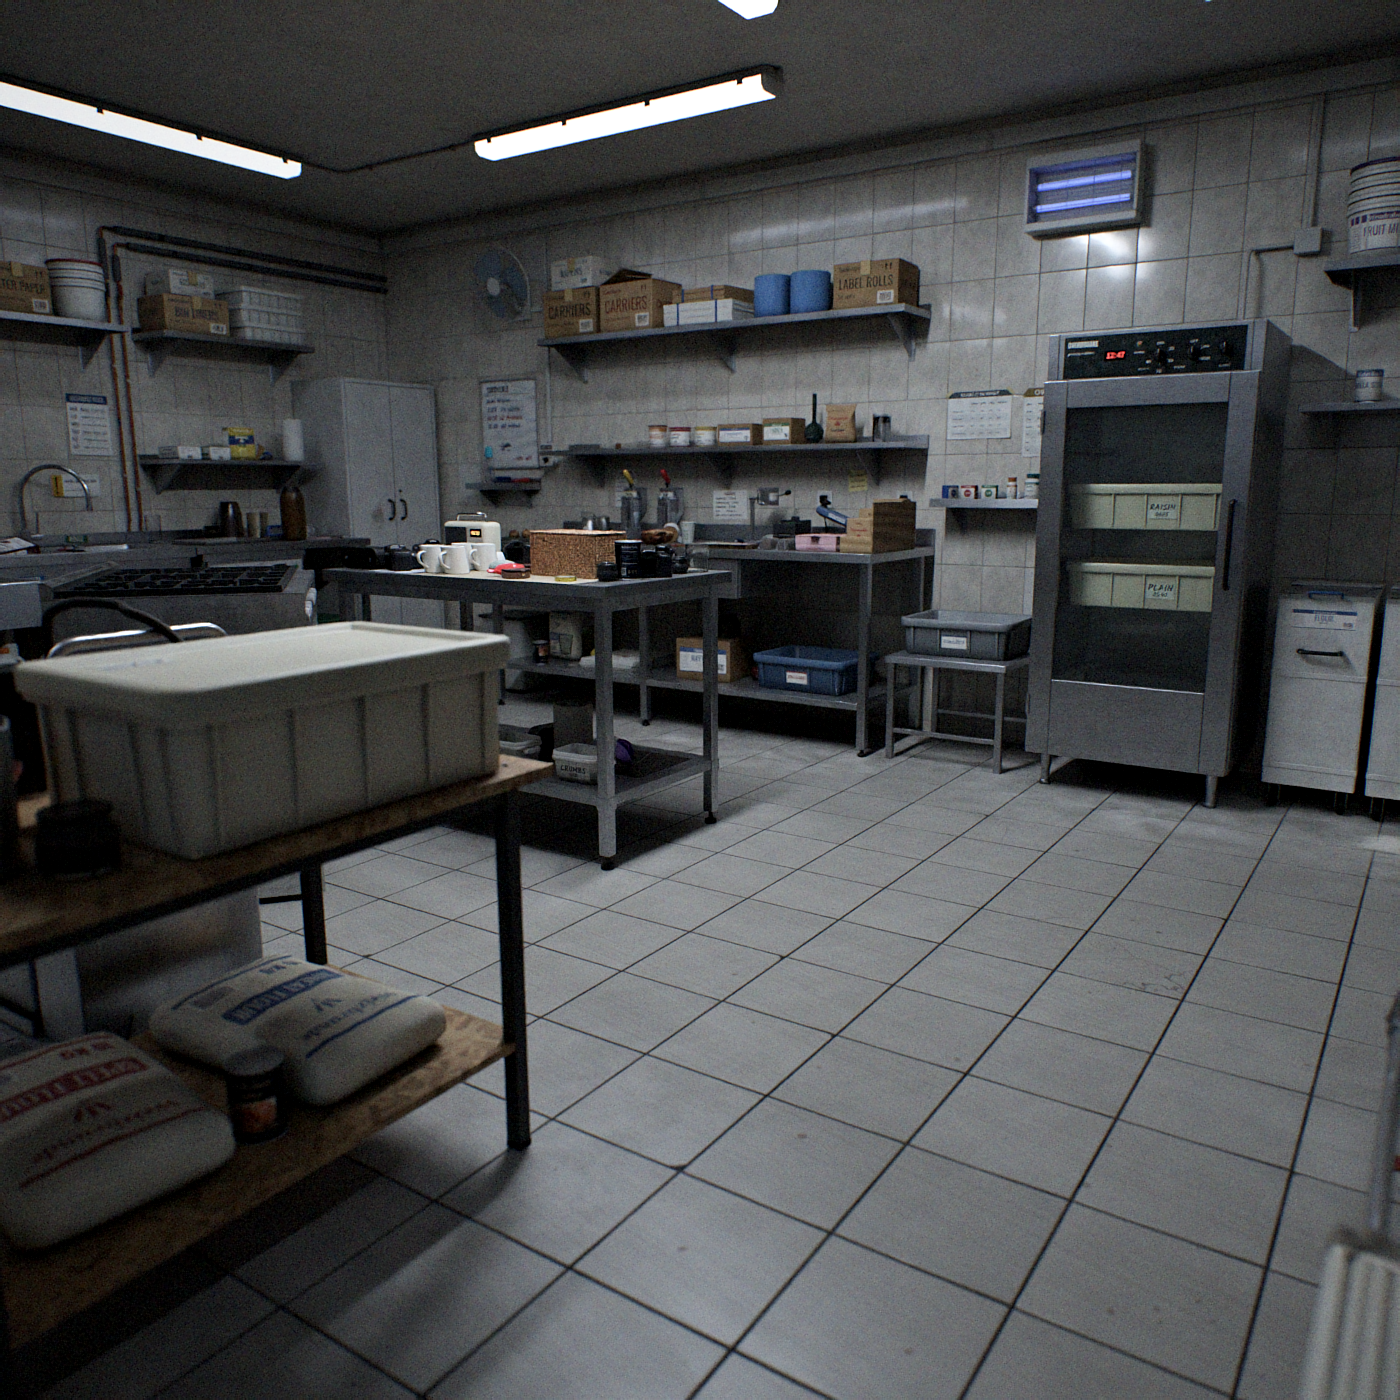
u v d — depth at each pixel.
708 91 4.363
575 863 3.594
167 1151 1.543
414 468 6.863
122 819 1.511
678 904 3.240
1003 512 5.103
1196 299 4.524
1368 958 2.856
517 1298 1.673
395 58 4.151
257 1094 1.673
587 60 4.177
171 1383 1.519
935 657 4.809
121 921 1.370
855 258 5.305
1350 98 4.134
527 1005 2.614
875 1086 2.258
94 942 2.066
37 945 1.289
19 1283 1.396
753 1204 1.890
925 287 5.138
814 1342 1.585
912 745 5.195
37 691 1.535
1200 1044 2.423
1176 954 2.885
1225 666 3.993
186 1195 1.569
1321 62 4.165
